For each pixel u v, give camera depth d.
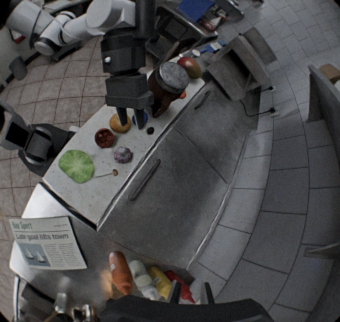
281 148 0.501
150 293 0.232
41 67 0.742
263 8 0.423
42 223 0.235
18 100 0.617
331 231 0.130
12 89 0.525
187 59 0.496
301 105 0.483
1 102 0.137
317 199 0.234
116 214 0.341
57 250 0.241
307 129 0.395
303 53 0.544
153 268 0.390
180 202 0.452
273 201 0.395
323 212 0.191
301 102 0.490
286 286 0.145
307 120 0.405
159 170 0.425
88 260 0.299
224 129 0.625
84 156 0.346
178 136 0.477
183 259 0.431
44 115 0.843
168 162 0.445
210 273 0.379
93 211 0.343
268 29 0.620
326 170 0.241
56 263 0.224
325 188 0.220
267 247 0.298
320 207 0.210
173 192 0.442
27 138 0.353
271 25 0.553
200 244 0.484
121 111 0.277
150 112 0.478
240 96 0.633
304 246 0.189
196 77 0.557
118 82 0.205
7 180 0.547
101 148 0.379
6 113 0.522
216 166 0.562
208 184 0.527
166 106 0.399
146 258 0.403
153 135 0.475
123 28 0.128
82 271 0.275
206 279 0.367
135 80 0.198
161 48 1.574
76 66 1.011
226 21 0.818
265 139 0.633
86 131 0.357
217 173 0.563
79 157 0.336
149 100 0.235
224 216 0.548
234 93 0.642
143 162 0.404
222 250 0.427
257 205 0.447
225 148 0.610
